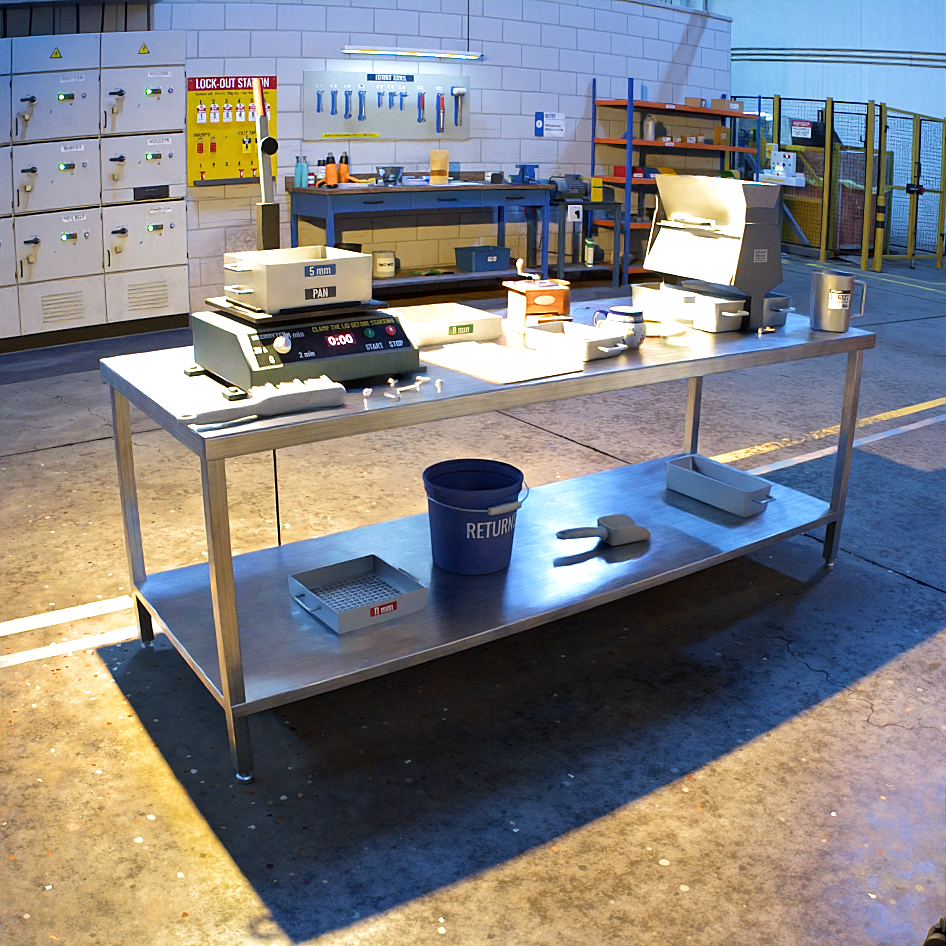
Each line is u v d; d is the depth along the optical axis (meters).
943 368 5.894
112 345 6.067
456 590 2.404
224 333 1.954
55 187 5.793
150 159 6.104
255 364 1.880
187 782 1.945
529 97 8.150
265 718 2.197
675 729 2.172
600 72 8.495
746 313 2.609
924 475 3.867
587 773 2.018
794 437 4.349
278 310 1.953
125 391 2.082
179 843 1.753
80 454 3.986
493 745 2.120
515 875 1.709
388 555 2.595
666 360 2.282
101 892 1.593
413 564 2.544
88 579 2.853
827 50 14.330
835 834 1.775
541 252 7.883
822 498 3.602
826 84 14.529
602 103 8.422
